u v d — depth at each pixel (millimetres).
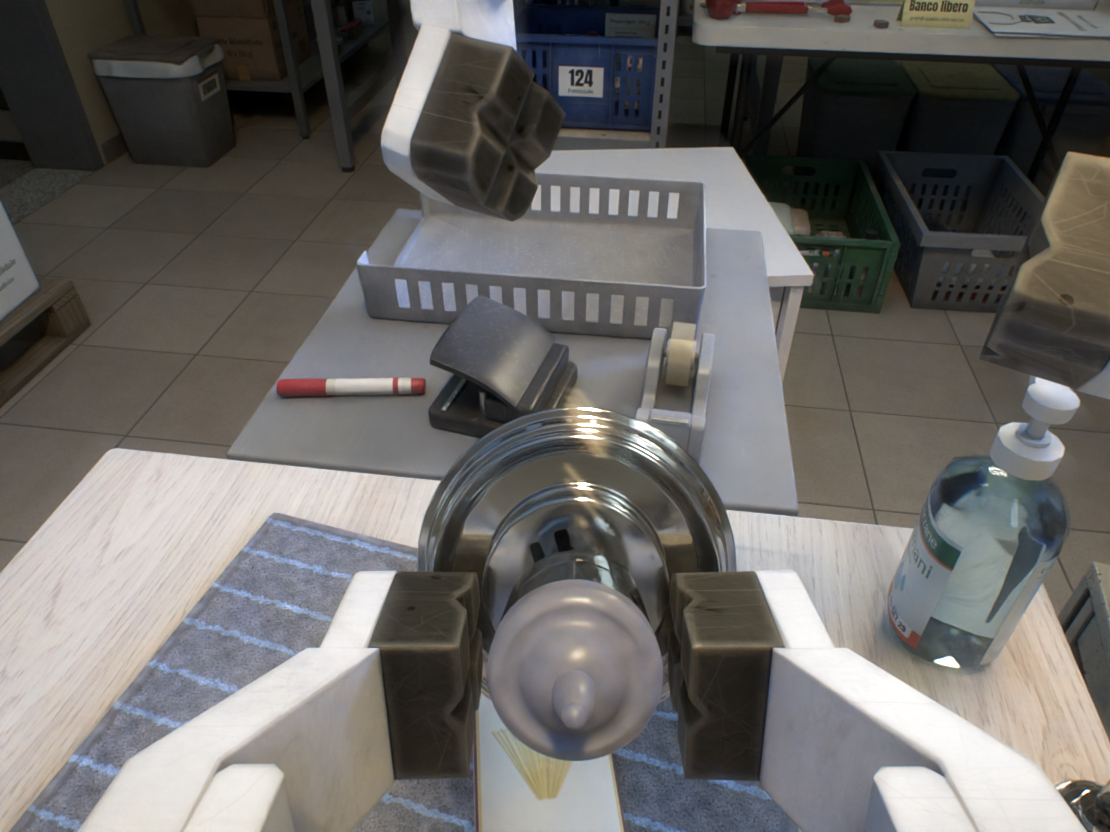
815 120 2617
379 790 85
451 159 98
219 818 60
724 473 643
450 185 101
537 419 111
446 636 83
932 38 1757
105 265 2465
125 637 497
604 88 1961
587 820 376
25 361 2021
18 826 403
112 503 589
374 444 671
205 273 2423
